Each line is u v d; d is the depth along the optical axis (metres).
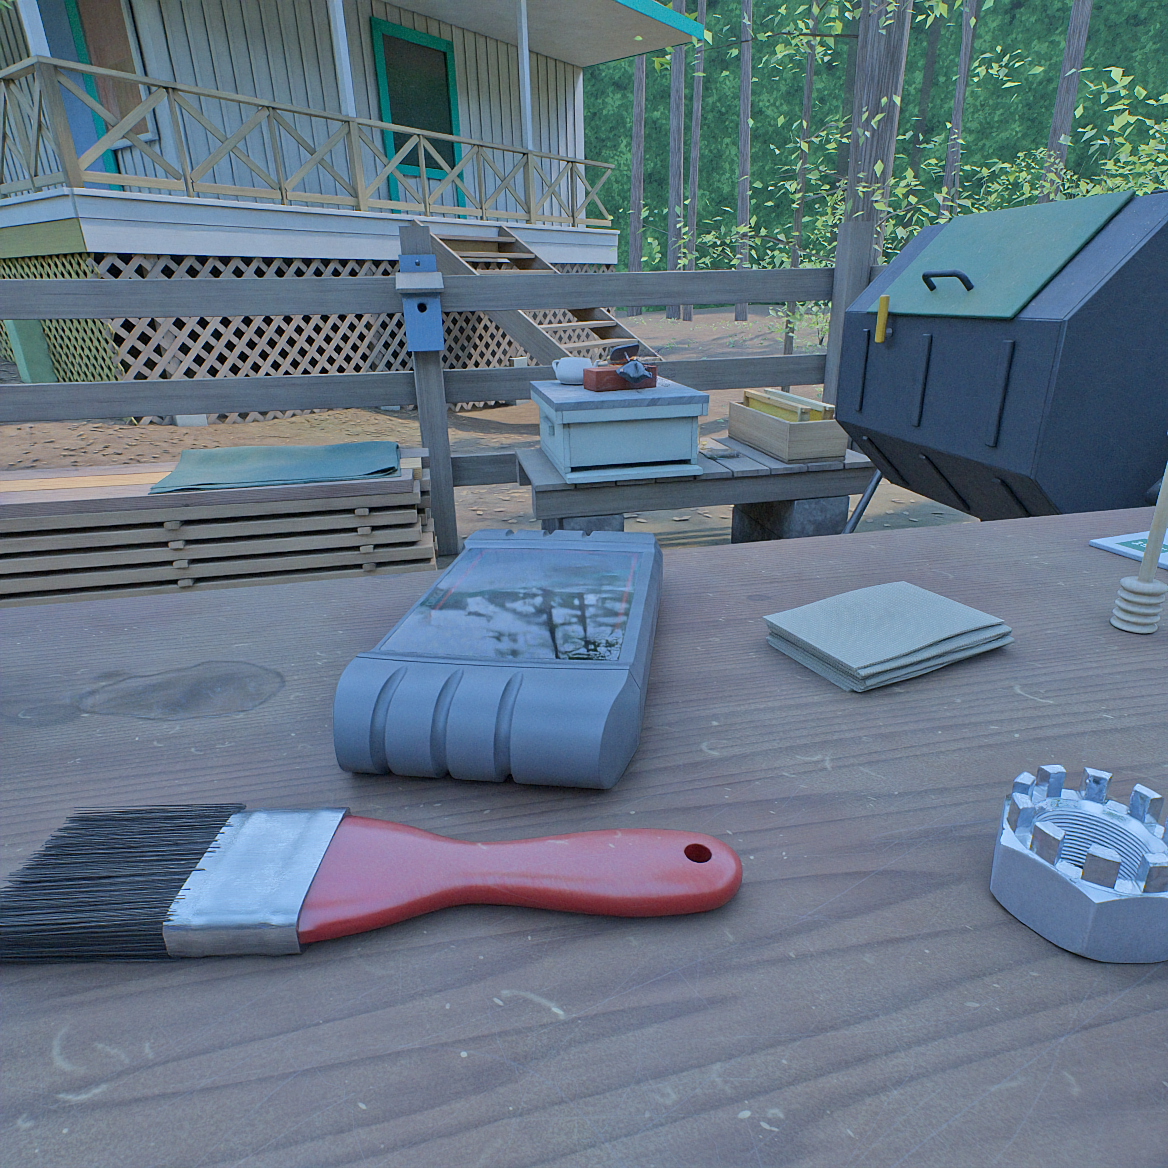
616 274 2.795
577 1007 0.203
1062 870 0.213
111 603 0.476
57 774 0.308
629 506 2.301
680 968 0.213
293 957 0.220
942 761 0.302
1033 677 0.363
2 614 0.464
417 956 0.219
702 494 2.336
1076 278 1.100
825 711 0.338
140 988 0.212
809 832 0.264
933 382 1.344
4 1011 0.207
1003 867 0.227
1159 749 0.307
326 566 2.227
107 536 2.077
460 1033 0.196
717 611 0.444
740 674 0.372
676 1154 0.169
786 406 2.447
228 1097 0.183
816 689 0.356
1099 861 0.205
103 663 0.399
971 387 1.252
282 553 2.232
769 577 0.493
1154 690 0.350
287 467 2.344
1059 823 0.242
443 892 0.228
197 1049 0.195
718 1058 0.189
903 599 0.411
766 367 3.034
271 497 2.126
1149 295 1.070
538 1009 0.202
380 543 2.234
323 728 0.334
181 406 2.659
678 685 0.363
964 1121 0.174
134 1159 0.171
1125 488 1.176
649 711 0.341
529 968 0.214
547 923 0.229
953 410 1.300
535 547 0.446
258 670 0.387
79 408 2.600
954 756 0.305
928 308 1.337
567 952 0.219
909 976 0.210
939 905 0.233
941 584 0.476
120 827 0.253
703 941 0.222
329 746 0.321
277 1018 0.202
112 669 0.392
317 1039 0.196
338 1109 0.180
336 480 2.174
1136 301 1.069
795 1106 0.178
